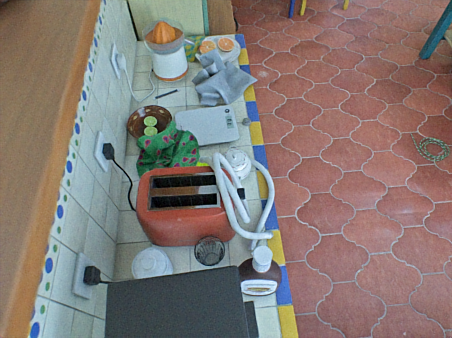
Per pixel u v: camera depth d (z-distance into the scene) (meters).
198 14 1.415
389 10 3.059
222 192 0.776
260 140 1.141
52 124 0.228
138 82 1.313
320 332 1.616
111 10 1.095
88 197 0.776
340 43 2.814
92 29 0.310
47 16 0.298
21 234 0.184
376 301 1.687
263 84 2.562
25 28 0.289
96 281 0.698
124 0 1.284
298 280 1.755
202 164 1.080
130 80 1.277
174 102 1.249
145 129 1.125
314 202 2.002
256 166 1.070
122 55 1.070
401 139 2.244
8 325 0.160
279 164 2.157
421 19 2.972
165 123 1.162
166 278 0.568
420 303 1.676
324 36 2.870
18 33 0.286
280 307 0.848
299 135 2.282
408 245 1.842
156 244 0.924
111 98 1.016
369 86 2.526
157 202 0.846
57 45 0.275
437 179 2.067
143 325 0.529
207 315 0.535
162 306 0.544
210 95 1.245
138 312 0.540
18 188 0.201
